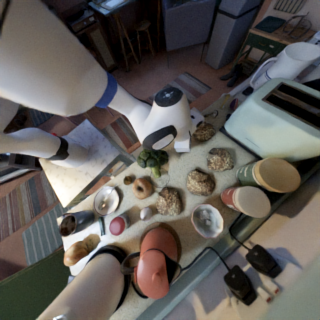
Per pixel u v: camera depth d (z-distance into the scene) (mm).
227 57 1723
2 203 1550
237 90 592
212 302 245
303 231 239
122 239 414
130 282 366
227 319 204
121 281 332
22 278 656
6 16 76
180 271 261
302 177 352
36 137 375
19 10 80
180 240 387
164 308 295
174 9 1370
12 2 77
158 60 2181
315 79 409
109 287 291
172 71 2006
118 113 1836
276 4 1240
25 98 108
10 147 323
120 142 1620
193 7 1364
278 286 187
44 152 410
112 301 285
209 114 529
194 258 364
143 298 343
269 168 316
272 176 307
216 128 518
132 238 410
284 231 267
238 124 400
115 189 486
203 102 1660
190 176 436
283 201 337
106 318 262
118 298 310
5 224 1432
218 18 1431
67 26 1737
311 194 300
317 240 211
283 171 308
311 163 377
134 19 2151
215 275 294
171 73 1991
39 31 88
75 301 231
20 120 2124
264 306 179
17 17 79
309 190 315
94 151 584
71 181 541
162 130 262
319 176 332
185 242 382
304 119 304
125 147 1577
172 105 223
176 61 2089
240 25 1382
